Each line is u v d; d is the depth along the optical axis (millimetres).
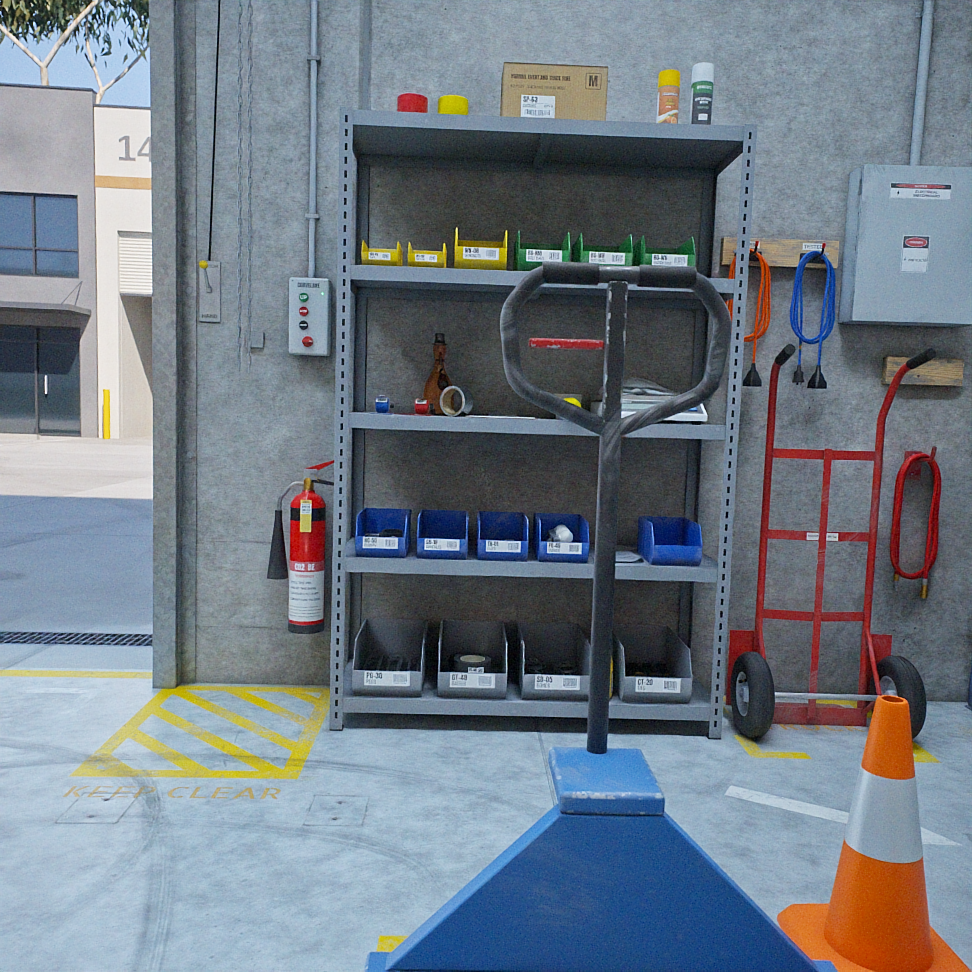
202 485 3123
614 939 1294
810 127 3074
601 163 3043
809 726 2953
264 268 3062
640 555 2941
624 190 3074
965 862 2091
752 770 2570
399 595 3178
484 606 3191
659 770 2544
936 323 3050
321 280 2998
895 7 3047
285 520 3142
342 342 2655
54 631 3822
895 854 1482
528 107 2696
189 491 3118
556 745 2704
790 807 2338
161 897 1828
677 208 3085
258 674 3189
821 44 3051
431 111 3032
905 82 3070
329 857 2002
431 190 3055
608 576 1394
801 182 3090
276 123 3021
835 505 3196
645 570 2747
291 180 3039
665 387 3140
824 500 2882
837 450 2878
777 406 3157
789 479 3182
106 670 3303
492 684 2775
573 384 3129
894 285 3016
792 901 1891
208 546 3142
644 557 2877
